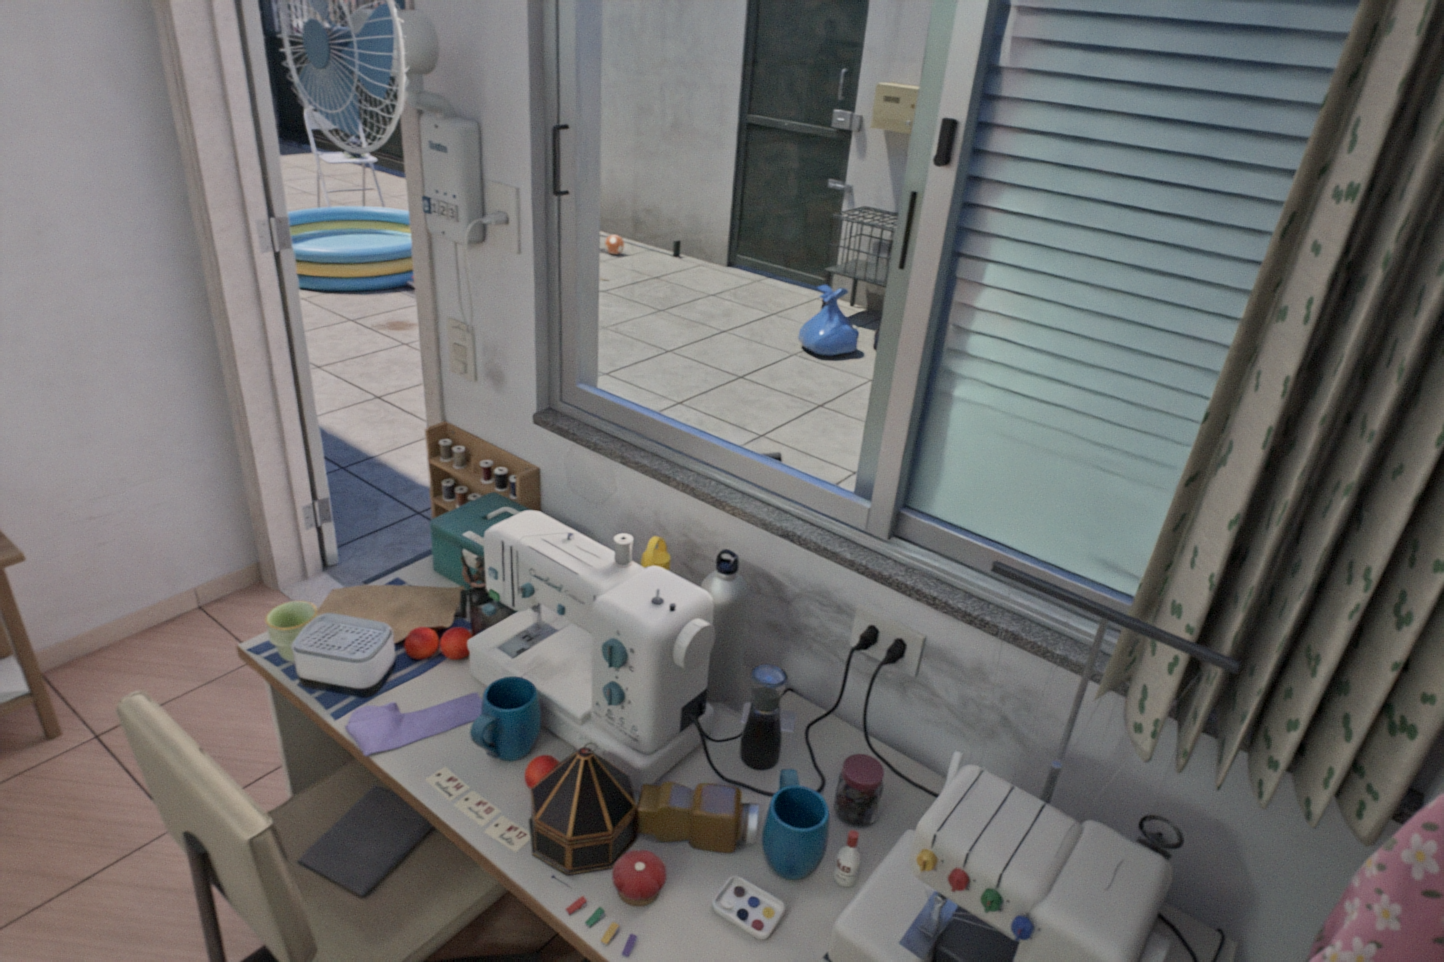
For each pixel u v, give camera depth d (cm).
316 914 147.8
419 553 323.4
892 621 145.1
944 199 121.7
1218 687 101.6
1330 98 83.1
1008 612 135.5
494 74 160.3
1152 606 113.1
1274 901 121.8
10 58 207.4
